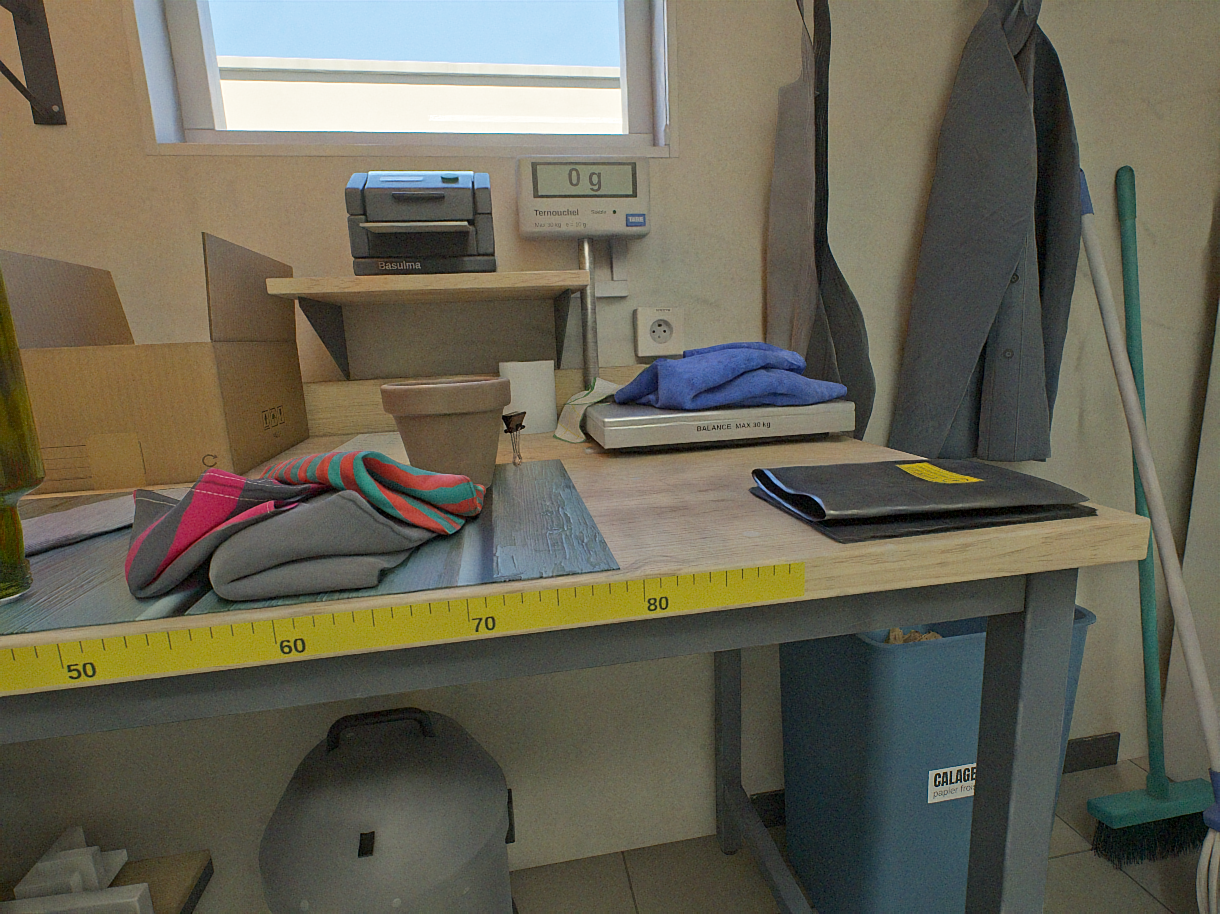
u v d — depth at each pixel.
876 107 1.091
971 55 1.019
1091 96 1.157
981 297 1.024
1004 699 0.486
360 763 0.868
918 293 1.092
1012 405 1.048
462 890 0.837
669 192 1.055
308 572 0.346
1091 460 1.303
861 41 1.066
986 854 0.518
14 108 0.878
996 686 0.493
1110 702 1.431
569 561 0.384
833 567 0.387
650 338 1.054
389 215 0.754
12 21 0.860
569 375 1.057
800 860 1.169
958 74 1.043
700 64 1.027
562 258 1.044
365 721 0.902
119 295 0.942
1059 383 1.256
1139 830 1.178
